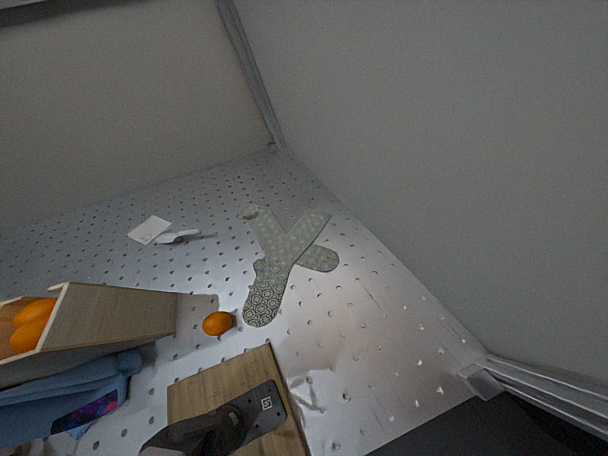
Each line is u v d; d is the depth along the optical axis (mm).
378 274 485
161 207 775
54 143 639
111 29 490
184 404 365
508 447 725
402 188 315
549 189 150
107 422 374
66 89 548
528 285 213
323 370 379
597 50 101
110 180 808
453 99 174
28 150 629
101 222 767
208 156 879
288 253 550
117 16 477
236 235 629
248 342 428
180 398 372
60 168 705
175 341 450
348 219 621
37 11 433
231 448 292
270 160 887
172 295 509
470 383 318
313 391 362
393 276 477
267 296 481
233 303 488
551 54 114
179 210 748
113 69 549
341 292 469
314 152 611
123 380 404
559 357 231
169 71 595
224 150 883
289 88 496
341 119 360
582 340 195
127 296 399
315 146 571
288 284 500
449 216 259
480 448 732
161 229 692
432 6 150
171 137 755
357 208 554
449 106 181
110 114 629
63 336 284
